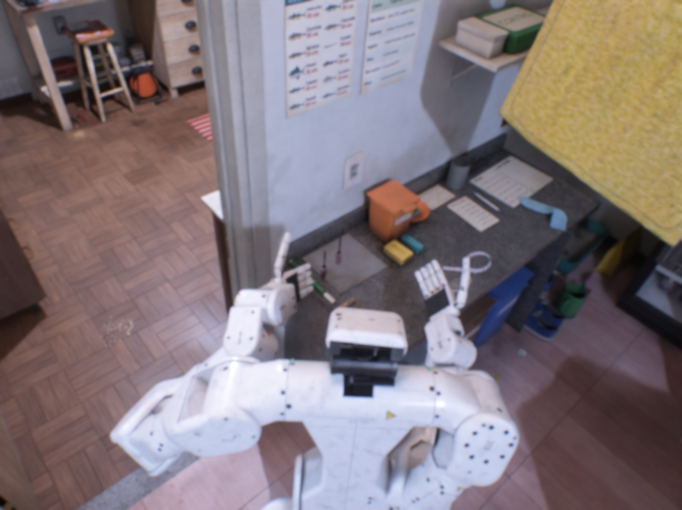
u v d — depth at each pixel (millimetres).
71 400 2214
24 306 2433
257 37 1100
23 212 3053
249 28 1074
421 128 1754
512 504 2021
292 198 1507
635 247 2929
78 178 3321
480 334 2474
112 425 2146
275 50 1162
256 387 847
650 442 2251
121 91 4173
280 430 2178
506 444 846
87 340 2438
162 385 1059
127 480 1991
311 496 1007
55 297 2611
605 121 983
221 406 832
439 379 858
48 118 3811
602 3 895
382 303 1556
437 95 1703
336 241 1736
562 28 963
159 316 2568
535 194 2013
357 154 1581
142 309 2592
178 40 3870
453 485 920
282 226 1553
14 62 3742
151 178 3372
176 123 3878
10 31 3616
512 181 2051
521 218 1898
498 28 1454
